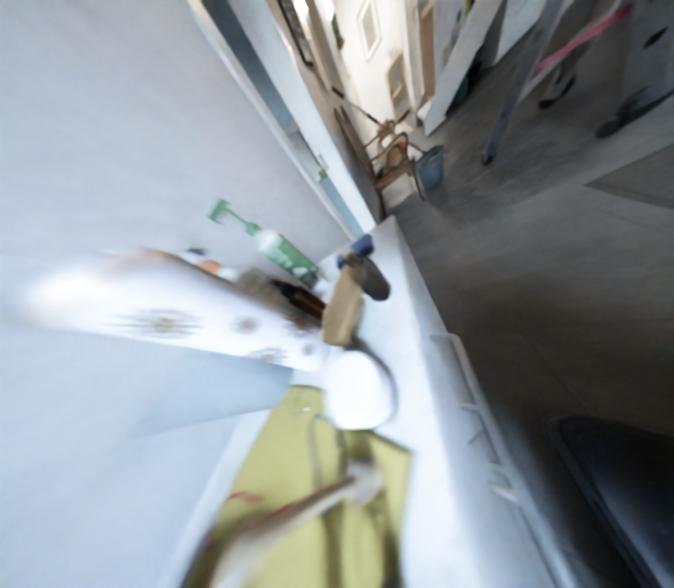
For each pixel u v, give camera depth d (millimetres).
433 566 102
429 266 1218
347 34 4079
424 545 106
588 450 398
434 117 2593
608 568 473
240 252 409
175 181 354
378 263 288
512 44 2317
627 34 1303
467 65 2302
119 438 229
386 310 215
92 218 264
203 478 269
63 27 331
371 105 4710
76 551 208
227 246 389
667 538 346
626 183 819
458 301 941
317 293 344
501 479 416
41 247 233
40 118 273
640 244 694
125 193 296
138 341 253
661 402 522
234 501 208
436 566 101
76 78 315
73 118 293
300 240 621
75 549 208
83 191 269
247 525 68
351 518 130
